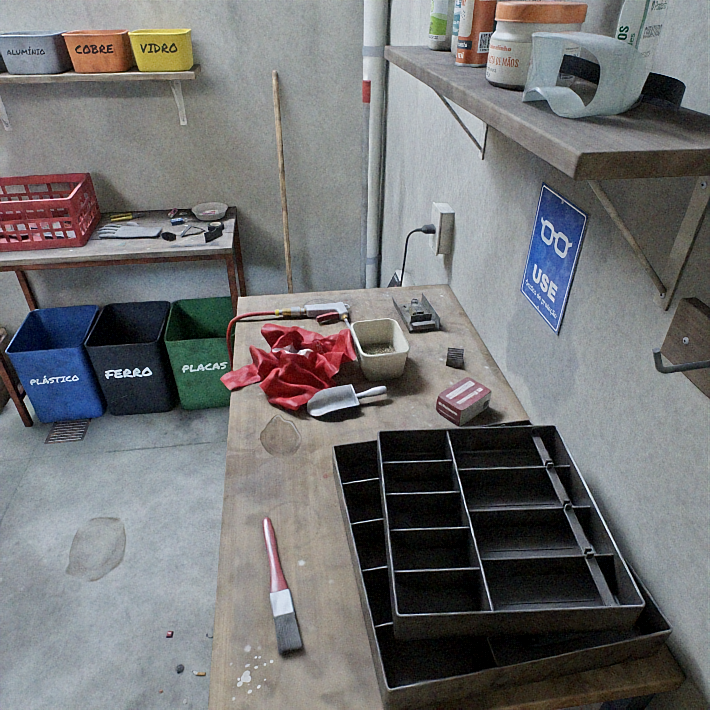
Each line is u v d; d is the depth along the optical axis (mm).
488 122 571
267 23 1847
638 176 420
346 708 586
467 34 777
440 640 644
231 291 1960
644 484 668
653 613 628
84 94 1894
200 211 2125
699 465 573
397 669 613
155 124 1981
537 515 696
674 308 593
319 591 698
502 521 701
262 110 2003
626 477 704
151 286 2347
